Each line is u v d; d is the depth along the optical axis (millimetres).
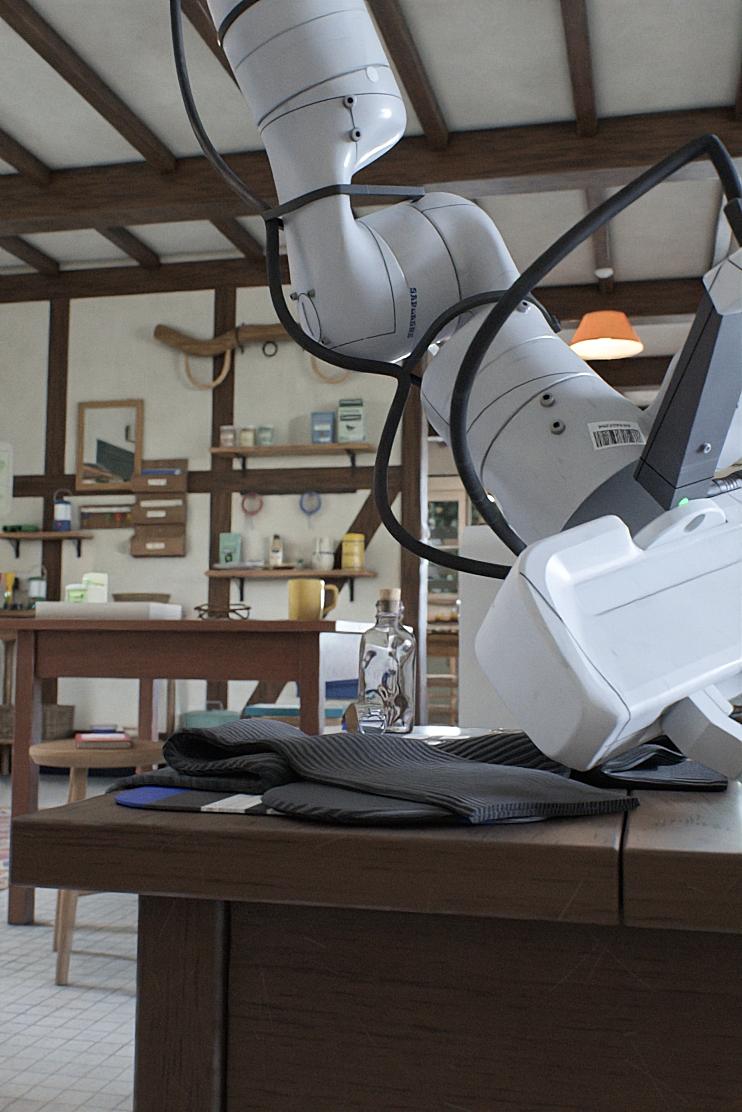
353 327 535
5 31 3773
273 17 517
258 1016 418
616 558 438
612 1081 388
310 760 465
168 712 5627
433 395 515
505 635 417
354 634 2945
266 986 418
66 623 2686
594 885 356
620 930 391
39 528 5965
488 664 430
